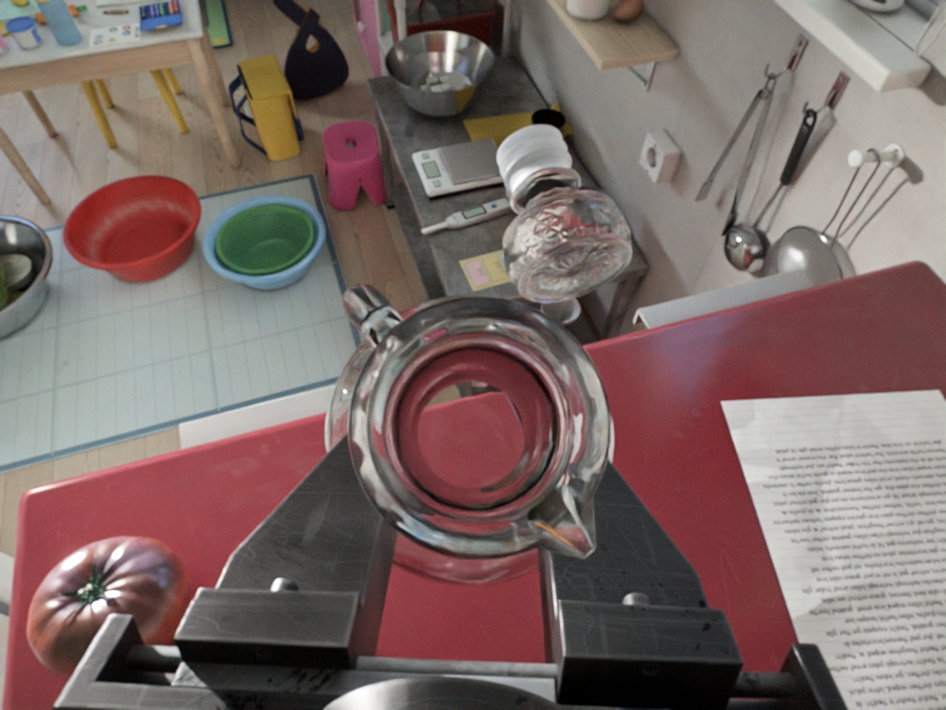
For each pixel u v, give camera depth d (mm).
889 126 734
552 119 1542
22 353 1751
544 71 1669
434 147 1574
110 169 2202
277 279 1772
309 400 583
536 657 444
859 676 438
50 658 371
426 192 1480
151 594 395
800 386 576
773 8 860
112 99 2436
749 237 986
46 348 1762
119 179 2172
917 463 532
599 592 138
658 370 583
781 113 894
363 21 2382
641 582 141
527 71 1784
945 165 680
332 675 122
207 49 2220
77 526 491
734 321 617
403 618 457
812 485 519
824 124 826
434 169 1491
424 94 1522
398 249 2002
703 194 1086
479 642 449
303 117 2384
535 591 469
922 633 454
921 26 710
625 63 1072
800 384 577
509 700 102
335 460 176
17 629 448
